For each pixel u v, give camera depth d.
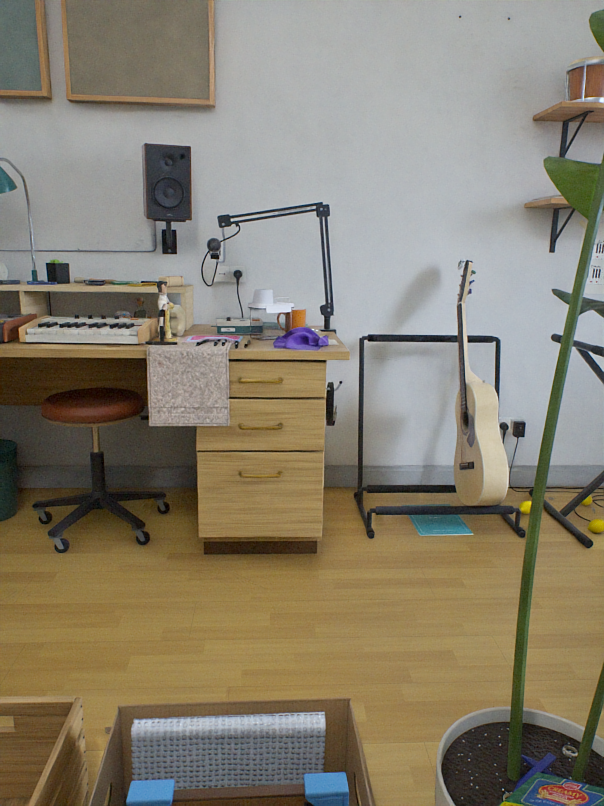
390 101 2.498
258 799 0.905
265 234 2.592
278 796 0.907
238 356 1.960
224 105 2.469
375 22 2.428
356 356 2.732
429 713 1.457
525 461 2.889
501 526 2.472
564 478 2.903
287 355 1.967
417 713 1.457
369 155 2.541
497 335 2.744
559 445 2.880
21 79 2.351
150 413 1.978
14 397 2.595
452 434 2.840
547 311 2.730
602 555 2.246
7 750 1.161
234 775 1.052
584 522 2.523
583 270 0.769
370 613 1.858
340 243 2.616
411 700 1.499
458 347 2.528
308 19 2.414
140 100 2.388
